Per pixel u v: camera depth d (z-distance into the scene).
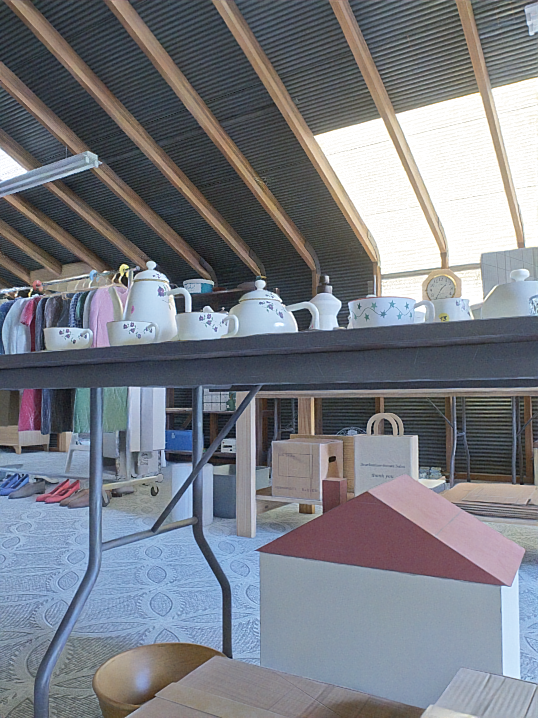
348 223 4.885
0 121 4.522
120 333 0.987
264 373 0.691
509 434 4.489
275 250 5.490
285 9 3.208
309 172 4.400
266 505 2.873
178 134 4.295
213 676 0.941
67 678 1.333
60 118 4.363
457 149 3.903
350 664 1.031
